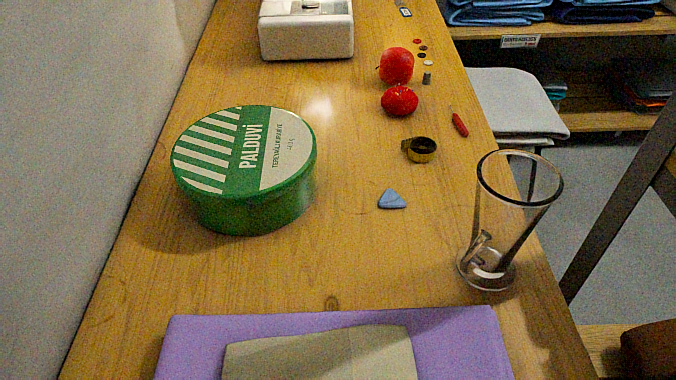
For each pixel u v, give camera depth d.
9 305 0.390
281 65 0.873
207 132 0.602
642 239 1.504
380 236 0.565
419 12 1.032
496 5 1.442
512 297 0.499
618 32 1.465
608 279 1.395
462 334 0.440
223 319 0.456
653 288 1.369
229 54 0.909
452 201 0.605
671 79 1.794
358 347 0.423
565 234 1.526
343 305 0.497
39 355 0.427
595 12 1.482
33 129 0.427
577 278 0.597
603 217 0.535
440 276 0.521
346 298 0.503
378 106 0.768
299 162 0.555
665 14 1.540
